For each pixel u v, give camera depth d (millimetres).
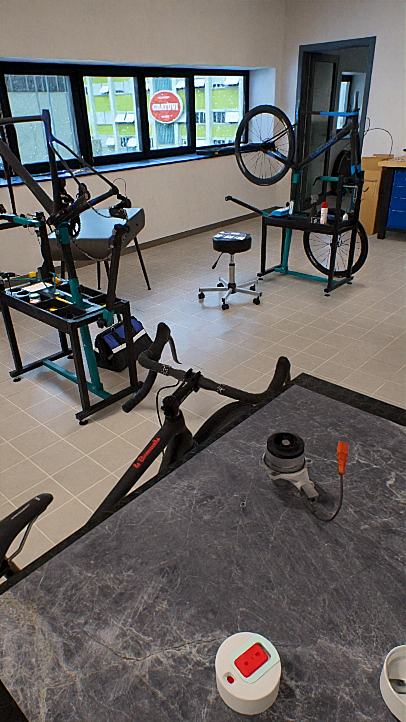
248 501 874
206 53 5690
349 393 1188
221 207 6697
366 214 6071
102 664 628
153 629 667
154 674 615
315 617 676
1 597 719
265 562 758
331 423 1077
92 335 3700
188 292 4483
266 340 3528
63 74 4956
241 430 1064
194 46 5532
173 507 867
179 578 737
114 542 802
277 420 1093
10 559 836
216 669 586
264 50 6384
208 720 569
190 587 723
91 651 644
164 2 5081
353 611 682
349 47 6129
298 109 4048
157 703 586
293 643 645
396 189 5588
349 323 3748
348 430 1052
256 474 937
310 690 594
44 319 2574
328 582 723
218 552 777
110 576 744
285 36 6553
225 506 865
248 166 6854
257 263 5222
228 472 944
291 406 1141
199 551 780
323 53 7334
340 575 733
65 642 656
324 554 768
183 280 4795
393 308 3986
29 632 670
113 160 5716
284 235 4792
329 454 983
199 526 826
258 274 4701
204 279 4802
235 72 6732
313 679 605
